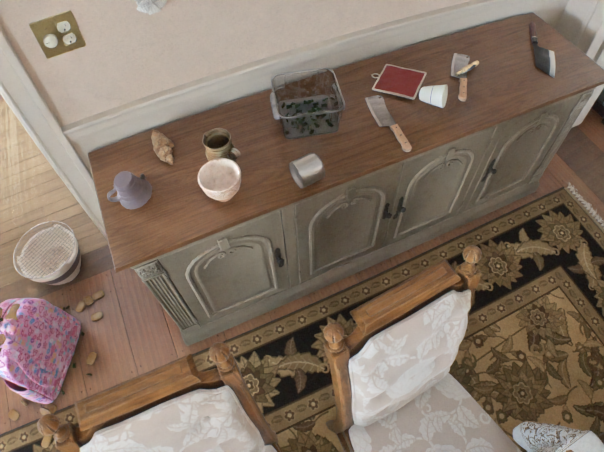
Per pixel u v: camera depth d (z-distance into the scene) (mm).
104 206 1324
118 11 1151
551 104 1621
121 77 1314
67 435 794
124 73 1308
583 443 949
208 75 1451
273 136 1459
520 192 2187
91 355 1844
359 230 1752
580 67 1640
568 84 1585
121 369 1825
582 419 1658
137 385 797
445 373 1224
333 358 873
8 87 1157
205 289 1582
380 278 2019
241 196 1332
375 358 894
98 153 1442
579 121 2483
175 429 838
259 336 1887
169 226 1280
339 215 1588
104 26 1166
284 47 1495
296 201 1336
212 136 1356
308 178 1289
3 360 1438
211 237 1345
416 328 911
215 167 1307
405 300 880
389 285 2000
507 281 1994
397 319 920
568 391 1720
